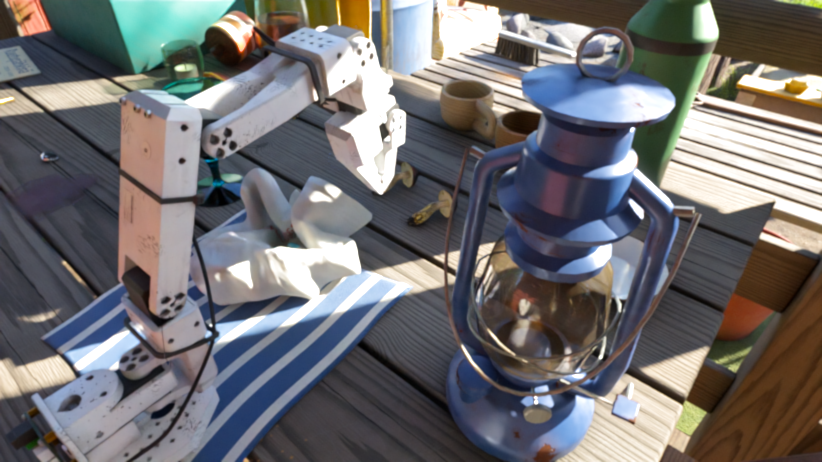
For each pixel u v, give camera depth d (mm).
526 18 3824
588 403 390
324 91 368
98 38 1021
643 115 226
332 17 1150
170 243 314
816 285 725
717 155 1173
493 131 735
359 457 383
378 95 413
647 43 529
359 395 426
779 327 797
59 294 517
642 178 263
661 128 573
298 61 356
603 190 254
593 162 251
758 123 1309
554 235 264
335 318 493
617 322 492
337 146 442
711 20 517
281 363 450
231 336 474
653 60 533
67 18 1086
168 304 332
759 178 1094
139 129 298
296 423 405
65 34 1144
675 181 697
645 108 230
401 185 684
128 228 329
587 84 242
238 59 1011
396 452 386
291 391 427
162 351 349
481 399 380
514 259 306
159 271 316
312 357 455
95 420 335
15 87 955
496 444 370
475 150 308
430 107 883
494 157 299
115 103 887
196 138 298
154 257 315
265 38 447
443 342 471
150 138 292
